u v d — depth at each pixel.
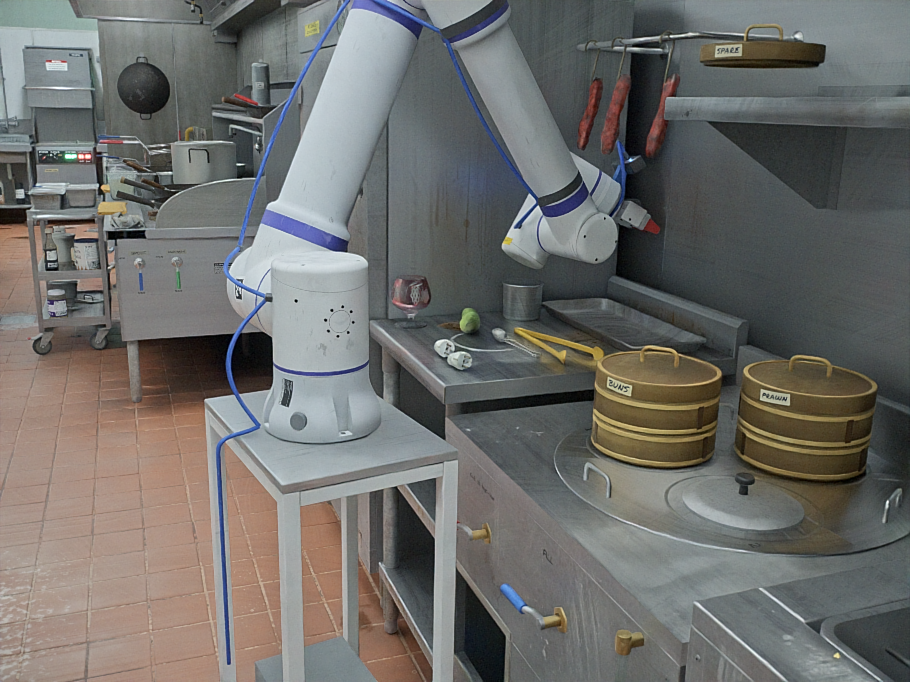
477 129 2.167
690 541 1.213
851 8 1.665
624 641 1.053
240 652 2.277
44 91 9.368
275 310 1.407
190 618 2.421
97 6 6.595
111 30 6.694
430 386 1.766
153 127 6.968
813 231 1.798
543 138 1.583
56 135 10.089
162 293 4.010
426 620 2.081
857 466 1.422
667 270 2.294
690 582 1.115
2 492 3.169
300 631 1.330
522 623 1.413
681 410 1.422
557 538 1.270
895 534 1.246
